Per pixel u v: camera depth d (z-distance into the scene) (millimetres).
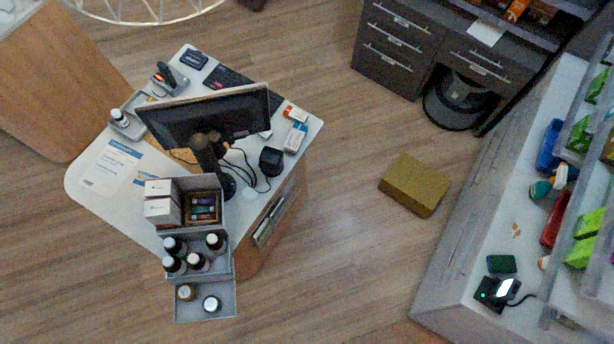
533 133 1917
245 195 1631
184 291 1537
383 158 2815
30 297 2462
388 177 2592
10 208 2654
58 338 2384
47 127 2417
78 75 2406
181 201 1426
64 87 2367
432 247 2596
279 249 2576
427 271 2499
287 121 1761
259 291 2483
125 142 1714
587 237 1219
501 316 1624
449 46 2361
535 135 1914
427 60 2545
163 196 1302
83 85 2476
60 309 2438
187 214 1407
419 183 2580
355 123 2912
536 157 1873
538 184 1749
